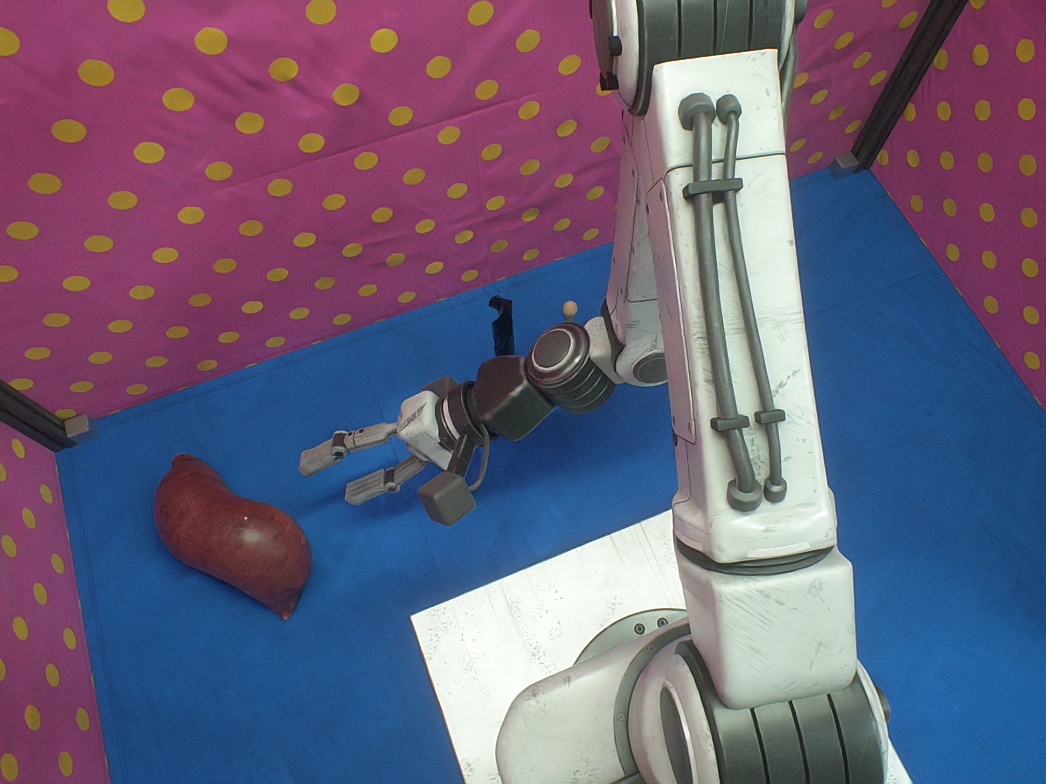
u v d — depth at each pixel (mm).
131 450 698
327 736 605
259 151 514
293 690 618
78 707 585
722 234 279
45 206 487
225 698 615
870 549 666
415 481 688
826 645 290
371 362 734
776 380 283
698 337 281
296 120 504
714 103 274
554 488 686
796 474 284
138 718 609
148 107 454
